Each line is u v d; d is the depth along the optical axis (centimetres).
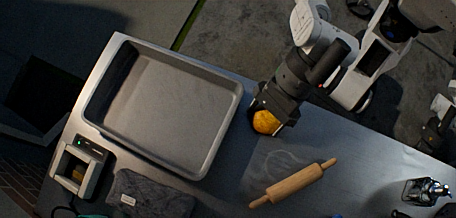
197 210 61.0
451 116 60.7
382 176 62.4
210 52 167.7
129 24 174.0
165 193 56.4
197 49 168.4
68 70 165.0
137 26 173.3
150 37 170.6
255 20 174.5
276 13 176.2
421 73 164.3
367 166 63.3
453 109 59.9
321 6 50.1
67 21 177.0
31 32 176.0
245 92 69.2
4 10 186.1
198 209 61.1
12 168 80.4
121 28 173.2
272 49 168.1
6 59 160.5
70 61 166.9
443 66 166.5
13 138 99.5
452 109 60.3
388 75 163.5
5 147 133.0
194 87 69.4
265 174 63.4
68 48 170.0
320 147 65.0
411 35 72.2
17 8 185.2
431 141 68.2
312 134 66.0
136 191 56.3
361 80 91.6
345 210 60.3
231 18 175.0
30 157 131.6
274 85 56.0
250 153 64.9
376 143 65.0
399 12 66.0
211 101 68.3
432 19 53.9
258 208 61.1
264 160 64.3
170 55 65.8
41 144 121.4
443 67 166.2
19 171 83.1
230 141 65.7
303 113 67.6
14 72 156.9
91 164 57.1
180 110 67.7
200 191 62.3
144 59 71.8
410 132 151.8
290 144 65.4
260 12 176.4
